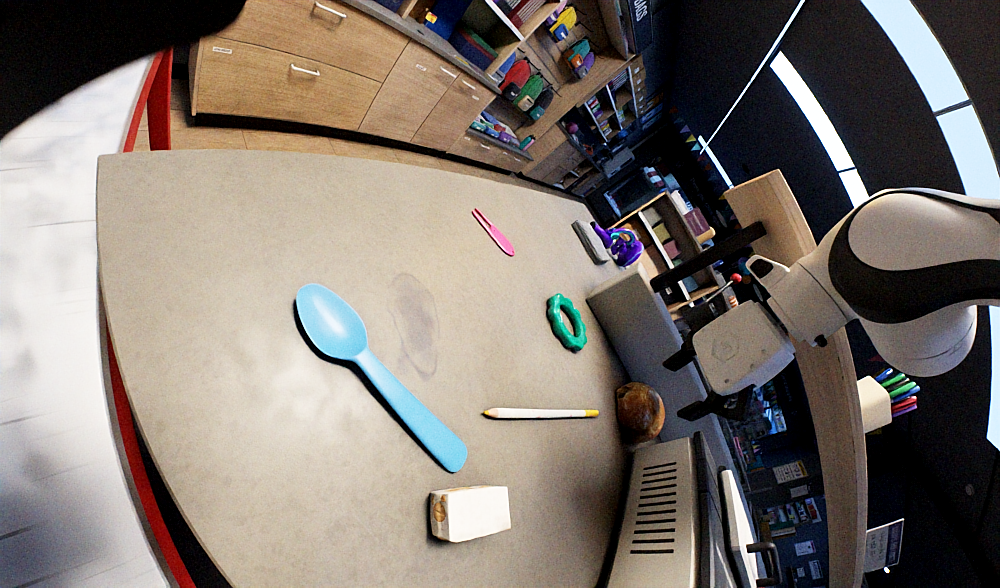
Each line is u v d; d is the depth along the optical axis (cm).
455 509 13.3
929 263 6.1
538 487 21.1
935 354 7.7
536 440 23.7
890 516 154.3
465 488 15.6
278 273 14.0
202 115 76.8
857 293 10.8
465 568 13.7
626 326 47.1
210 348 9.9
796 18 85.9
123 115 10.4
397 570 11.3
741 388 25.2
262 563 7.6
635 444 39.1
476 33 147.8
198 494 7.2
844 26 60.6
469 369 22.0
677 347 43.1
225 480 8.2
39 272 5.4
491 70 170.4
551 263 45.7
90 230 8.3
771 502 261.4
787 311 20.8
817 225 217.0
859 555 22.9
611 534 24.9
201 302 10.3
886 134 77.6
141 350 7.5
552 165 363.5
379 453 14.0
